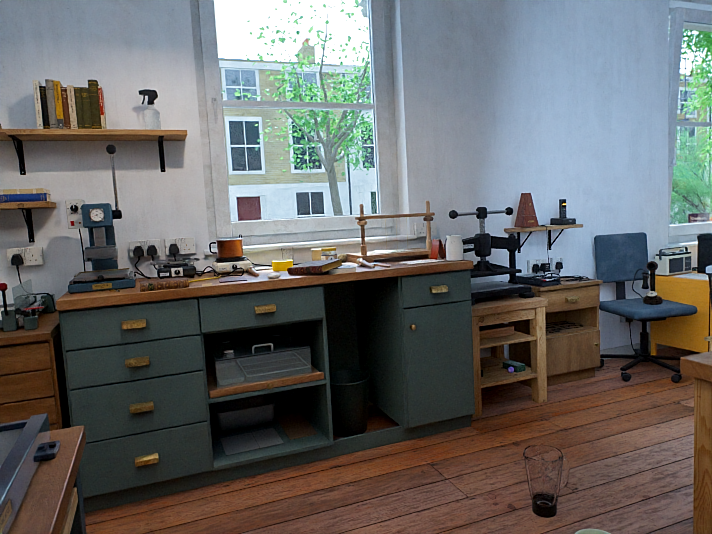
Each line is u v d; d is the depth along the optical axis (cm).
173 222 281.8
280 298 240.8
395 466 249.3
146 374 222.2
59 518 76.6
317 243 308.4
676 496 212.1
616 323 401.4
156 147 276.2
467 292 276.7
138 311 219.4
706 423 123.6
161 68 274.5
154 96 262.1
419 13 324.8
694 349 363.5
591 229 386.1
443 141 337.0
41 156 257.8
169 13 274.0
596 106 379.8
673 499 210.2
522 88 355.9
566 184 375.0
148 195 276.5
